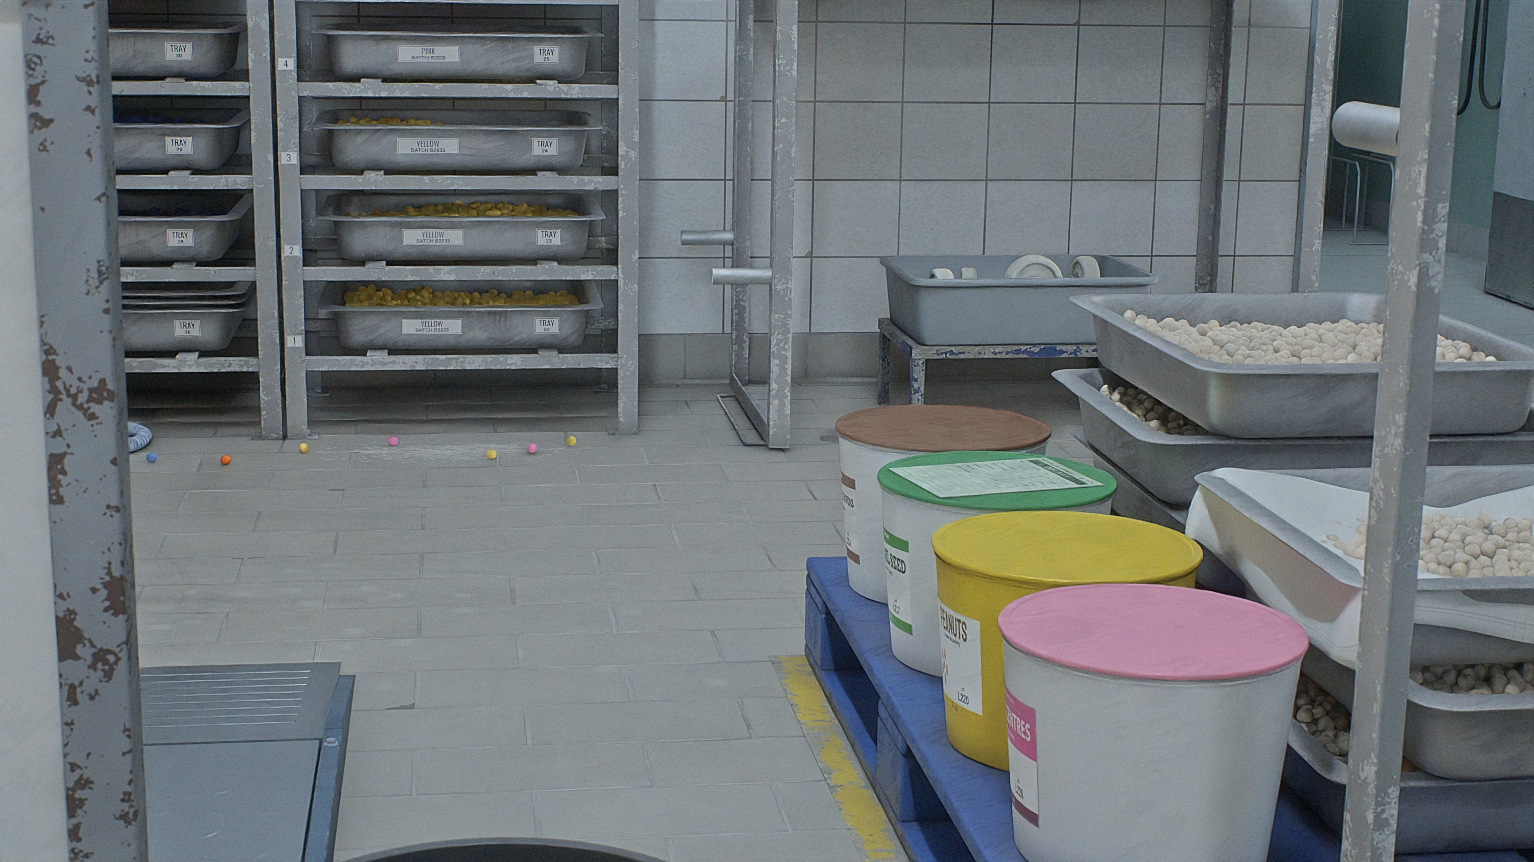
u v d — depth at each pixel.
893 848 2.431
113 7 4.663
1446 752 1.988
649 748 2.725
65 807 1.271
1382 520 1.513
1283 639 2.003
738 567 3.532
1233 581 2.576
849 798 2.572
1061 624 2.037
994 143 4.993
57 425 1.213
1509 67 6.409
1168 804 1.938
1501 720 1.974
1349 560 2.048
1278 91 5.059
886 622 2.767
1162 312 3.014
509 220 4.368
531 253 4.420
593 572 3.489
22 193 1.193
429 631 3.176
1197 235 5.012
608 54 4.795
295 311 4.331
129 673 1.250
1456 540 2.327
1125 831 1.952
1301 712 2.248
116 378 1.215
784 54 4.175
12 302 1.205
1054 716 1.960
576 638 3.155
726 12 4.846
